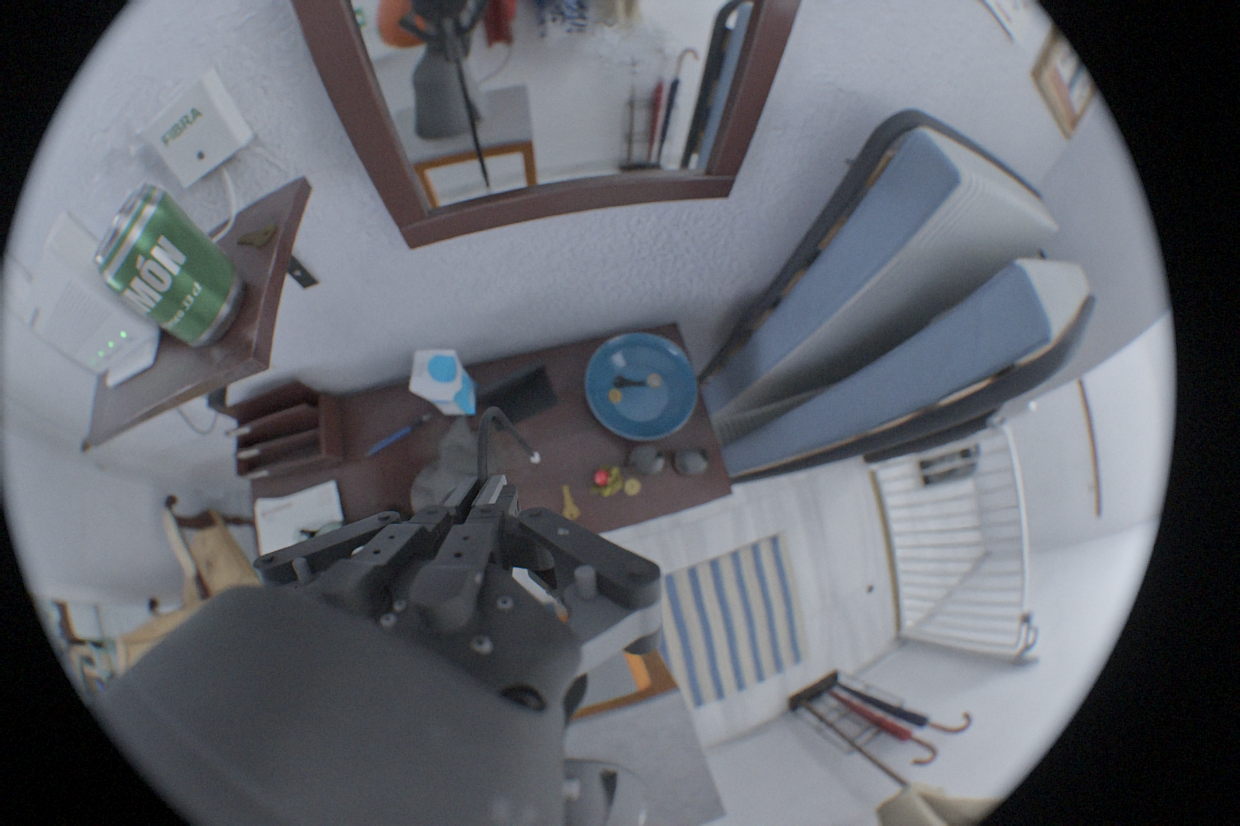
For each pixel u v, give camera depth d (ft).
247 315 0.539
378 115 0.597
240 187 0.614
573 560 0.291
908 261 0.951
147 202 0.230
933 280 1.176
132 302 0.278
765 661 3.416
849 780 1.287
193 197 0.530
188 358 0.507
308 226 0.867
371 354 1.689
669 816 0.961
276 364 1.465
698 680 3.383
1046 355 0.370
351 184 0.805
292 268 0.973
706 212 1.312
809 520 4.095
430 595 0.201
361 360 1.711
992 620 1.931
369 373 1.863
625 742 1.204
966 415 0.668
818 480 4.281
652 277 1.696
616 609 0.244
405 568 0.275
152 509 2.410
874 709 2.178
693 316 2.207
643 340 1.924
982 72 0.388
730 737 3.014
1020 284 0.434
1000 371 0.574
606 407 1.865
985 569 3.105
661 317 2.124
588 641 0.211
